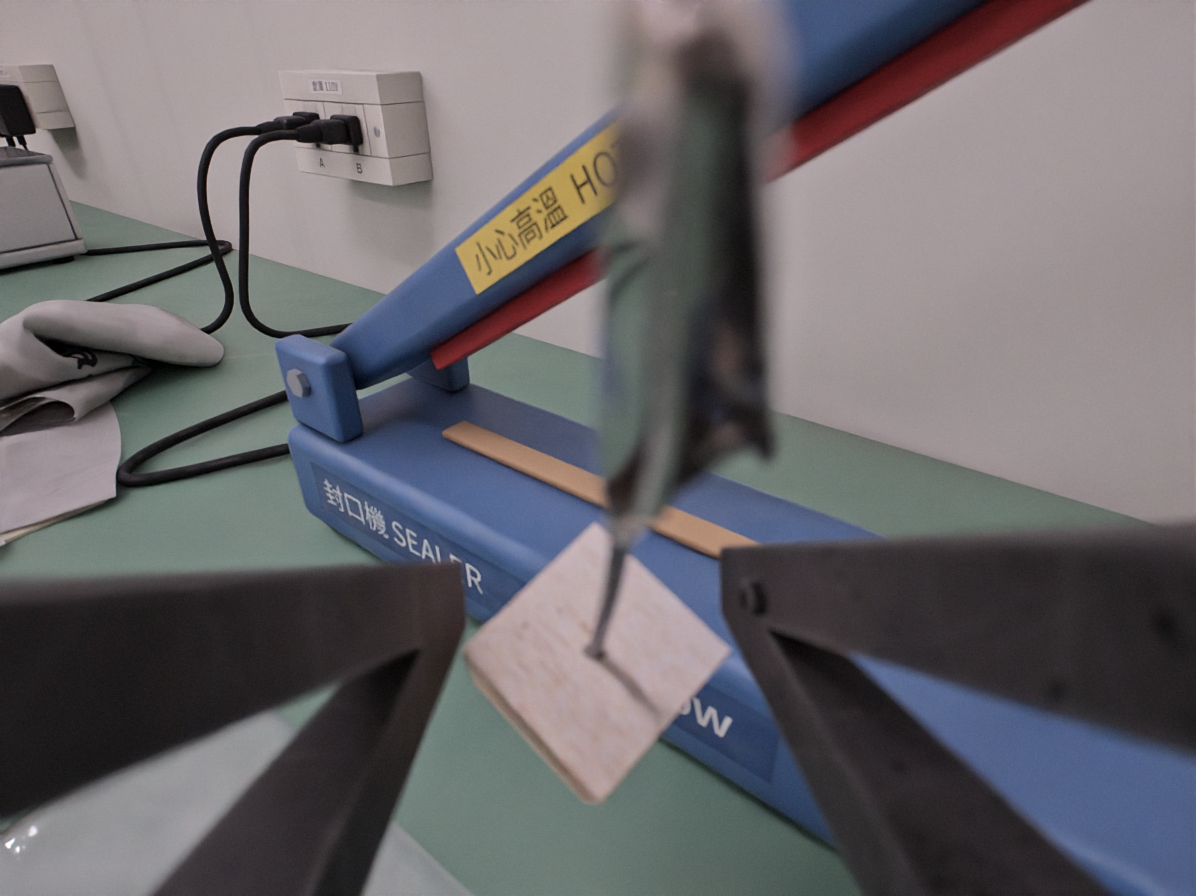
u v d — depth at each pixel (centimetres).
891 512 30.8
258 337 50.5
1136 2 24.8
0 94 84.0
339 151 51.0
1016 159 28.9
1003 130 28.8
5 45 92.8
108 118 82.1
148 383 43.8
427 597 8.2
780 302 38.1
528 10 40.5
